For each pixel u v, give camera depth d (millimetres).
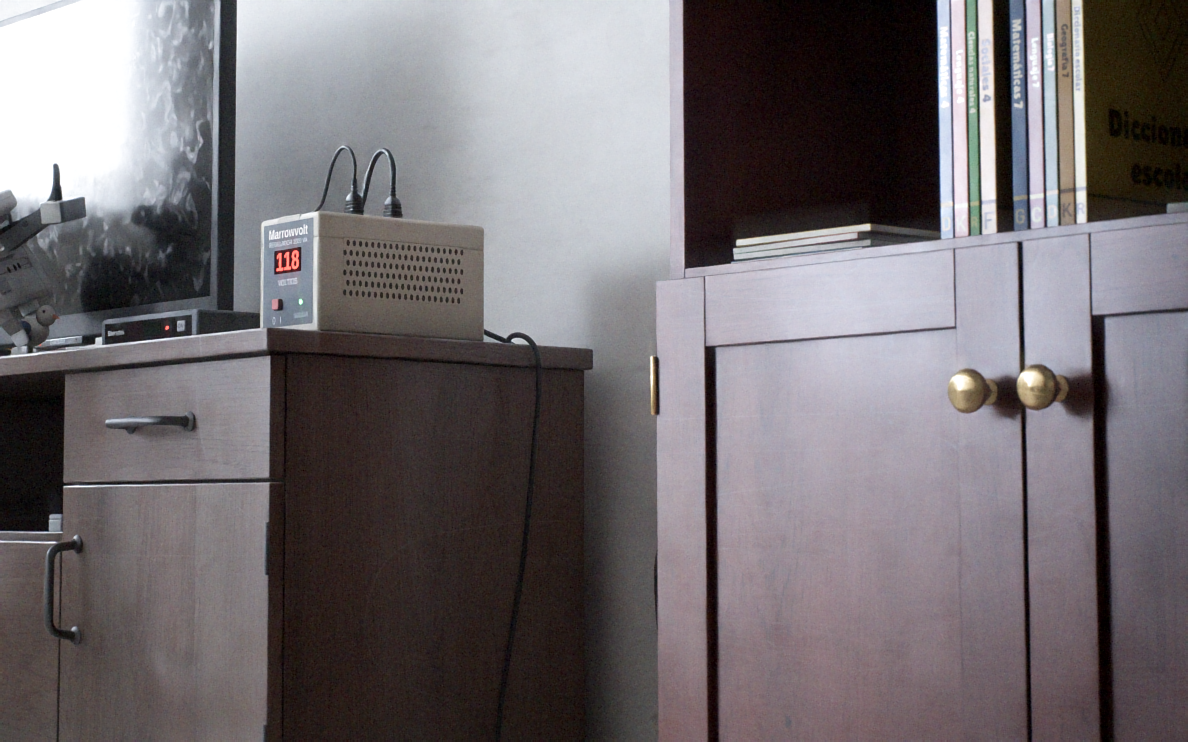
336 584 2361
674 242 2129
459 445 2465
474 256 2542
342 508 2372
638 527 2569
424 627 2421
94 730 2553
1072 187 1867
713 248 2140
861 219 2257
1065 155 1874
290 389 2346
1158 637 1701
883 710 1894
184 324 2539
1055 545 1765
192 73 2873
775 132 2197
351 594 2371
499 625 2479
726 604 2037
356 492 2384
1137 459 1724
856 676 1918
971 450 1832
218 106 2825
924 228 2260
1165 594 1699
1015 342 1805
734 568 2032
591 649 2615
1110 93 1882
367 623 2380
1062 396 1765
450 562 2447
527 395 2523
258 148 3188
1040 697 1768
